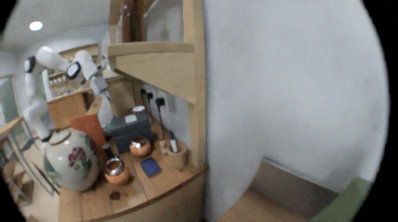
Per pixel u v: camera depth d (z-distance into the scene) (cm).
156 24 48.0
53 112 164.9
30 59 18.7
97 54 244.7
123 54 16.6
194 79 27.2
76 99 207.9
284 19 11.9
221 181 36.1
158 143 53.4
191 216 50.2
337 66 7.0
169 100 48.1
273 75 17.1
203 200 53.3
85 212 15.3
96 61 249.1
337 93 7.8
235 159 28.9
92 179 23.3
